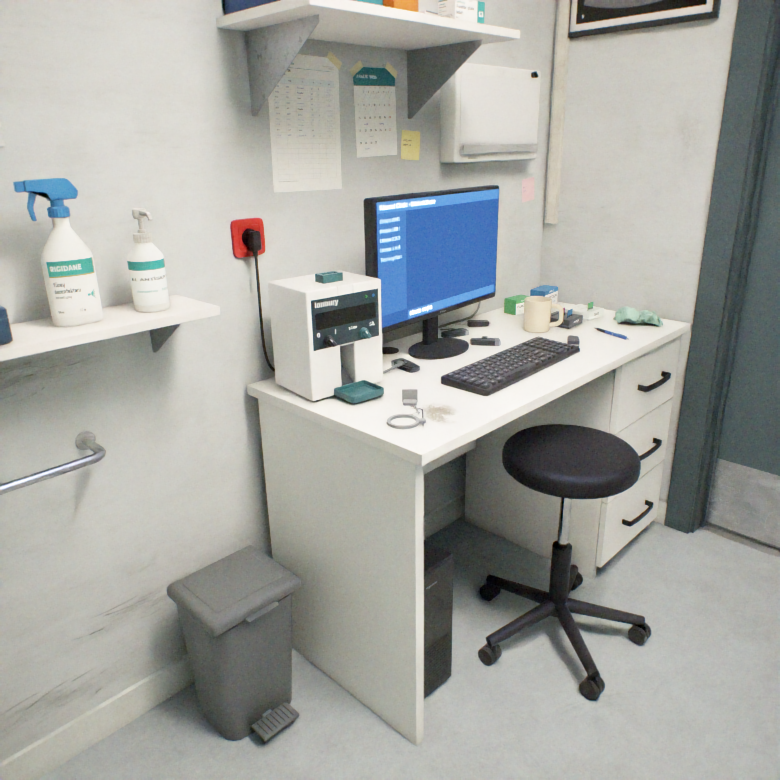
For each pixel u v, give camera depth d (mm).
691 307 2065
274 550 1710
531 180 2243
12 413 1225
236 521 1663
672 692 1607
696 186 1965
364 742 1489
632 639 1765
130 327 1173
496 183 2111
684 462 2192
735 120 1834
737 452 2161
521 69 1977
